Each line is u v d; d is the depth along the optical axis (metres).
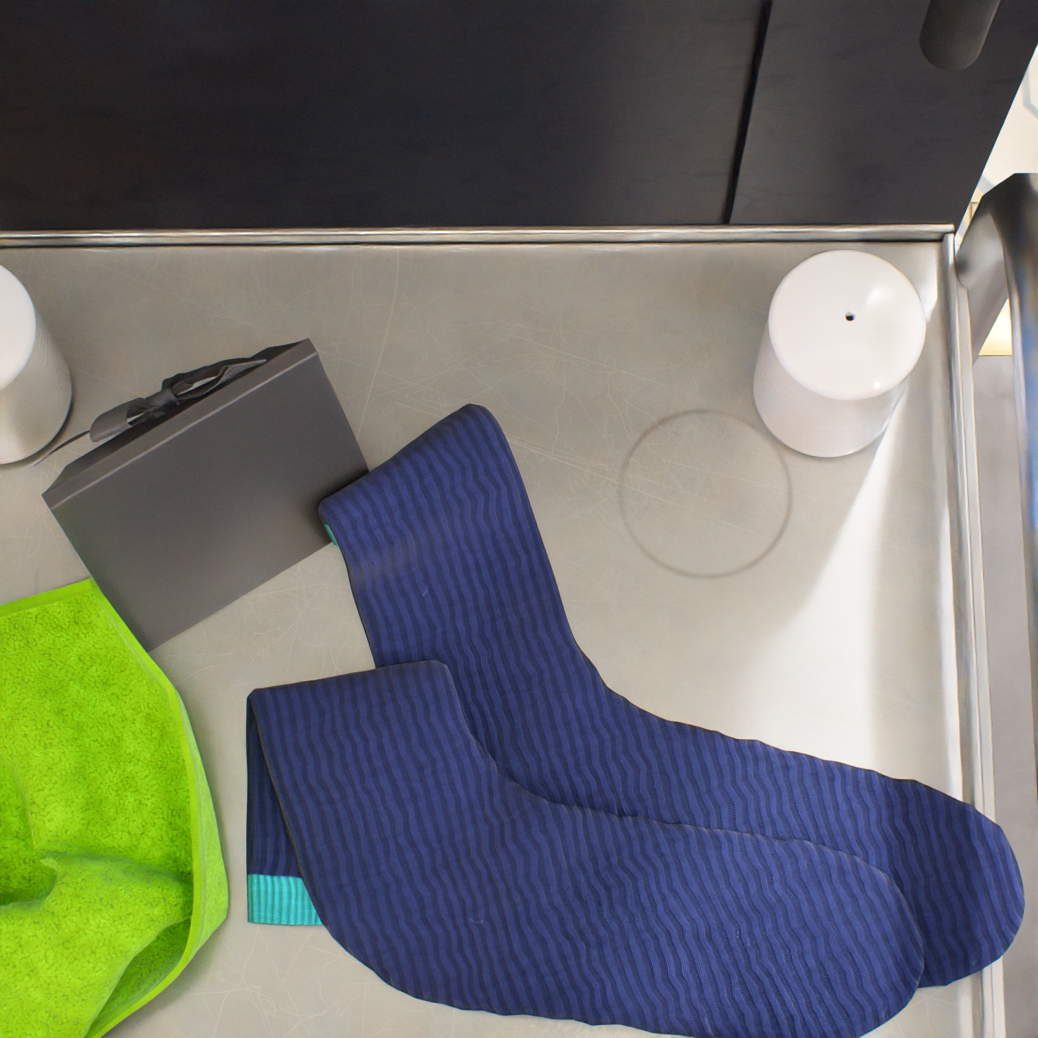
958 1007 0.864
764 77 1.028
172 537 0.856
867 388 0.842
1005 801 1.736
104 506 0.825
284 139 1.112
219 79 1.051
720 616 0.901
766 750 0.883
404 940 0.863
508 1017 0.864
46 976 0.838
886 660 0.896
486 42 1.019
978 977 0.865
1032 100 1.873
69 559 0.907
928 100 1.050
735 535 0.908
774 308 0.850
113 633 0.894
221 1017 0.864
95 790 0.876
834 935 0.862
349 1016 0.864
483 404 0.922
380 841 0.868
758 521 0.910
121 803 0.880
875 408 0.860
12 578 0.905
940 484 0.913
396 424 0.920
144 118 1.088
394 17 0.997
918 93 1.043
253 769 0.882
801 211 1.169
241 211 1.193
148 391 0.923
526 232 0.931
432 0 0.982
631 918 0.863
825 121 1.071
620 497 0.912
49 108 1.077
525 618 0.894
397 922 0.864
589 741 0.883
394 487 0.875
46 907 0.840
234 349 0.927
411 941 0.863
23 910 0.844
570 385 0.923
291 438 0.851
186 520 0.853
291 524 0.886
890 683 0.894
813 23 0.981
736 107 1.081
